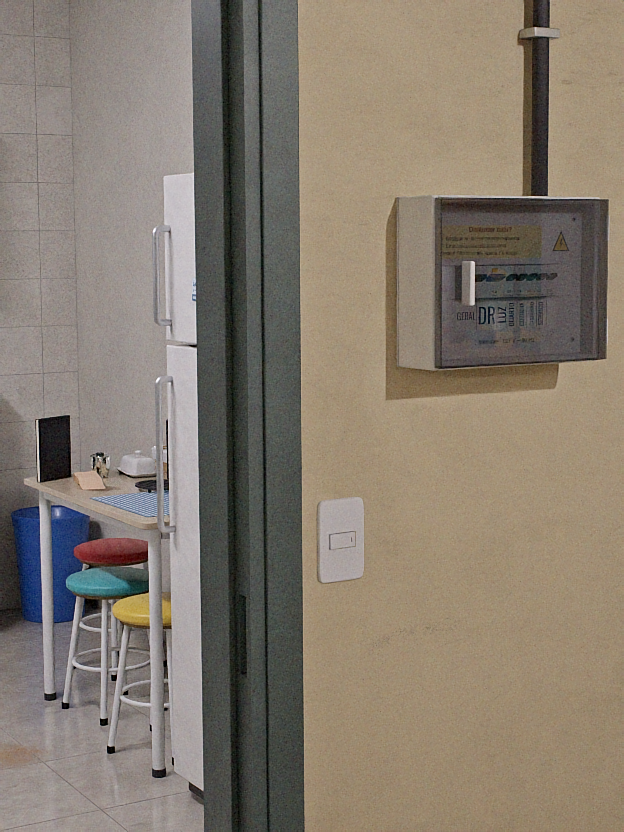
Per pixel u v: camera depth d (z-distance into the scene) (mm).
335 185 2073
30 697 5172
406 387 2164
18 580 6441
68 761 4527
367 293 2116
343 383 2109
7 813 4114
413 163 2135
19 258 6312
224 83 2018
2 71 6202
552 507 2323
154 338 5798
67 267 6424
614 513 2390
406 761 2226
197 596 4018
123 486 4892
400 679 2207
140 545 5449
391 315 2140
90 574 4970
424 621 2219
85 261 6347
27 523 6123
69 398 6483
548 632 2343
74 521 6154
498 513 2271
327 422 2102
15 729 4831
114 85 5974
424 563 2209
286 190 2025
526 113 2228
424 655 2225
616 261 2343
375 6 2079
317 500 2105
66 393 6474
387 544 2173
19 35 6227
